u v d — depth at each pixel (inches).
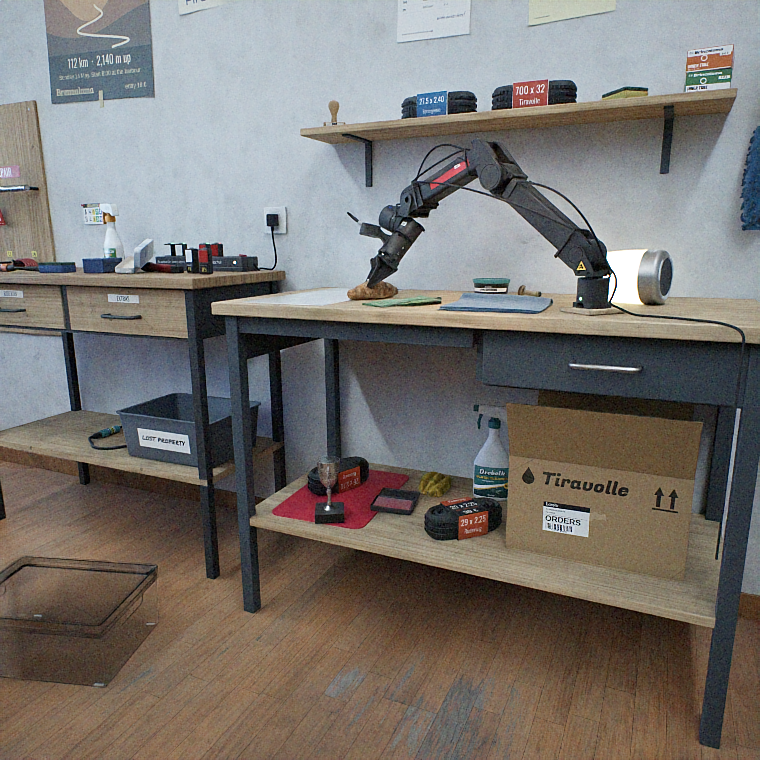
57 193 95.09
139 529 86.79
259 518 64.45
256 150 78.94
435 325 50.20
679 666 58.25
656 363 44.99
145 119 85.22
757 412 42.68
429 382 75.59
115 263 78.14
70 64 88.68
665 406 61.17
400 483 73.14
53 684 56.47
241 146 79.74
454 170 55.18
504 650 60.70
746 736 50.02
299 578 73.90
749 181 55.65
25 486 102.39
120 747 49.37
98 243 93.69
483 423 73.76
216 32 77.82
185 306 67.08
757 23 55.02
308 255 78.96
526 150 65.35
